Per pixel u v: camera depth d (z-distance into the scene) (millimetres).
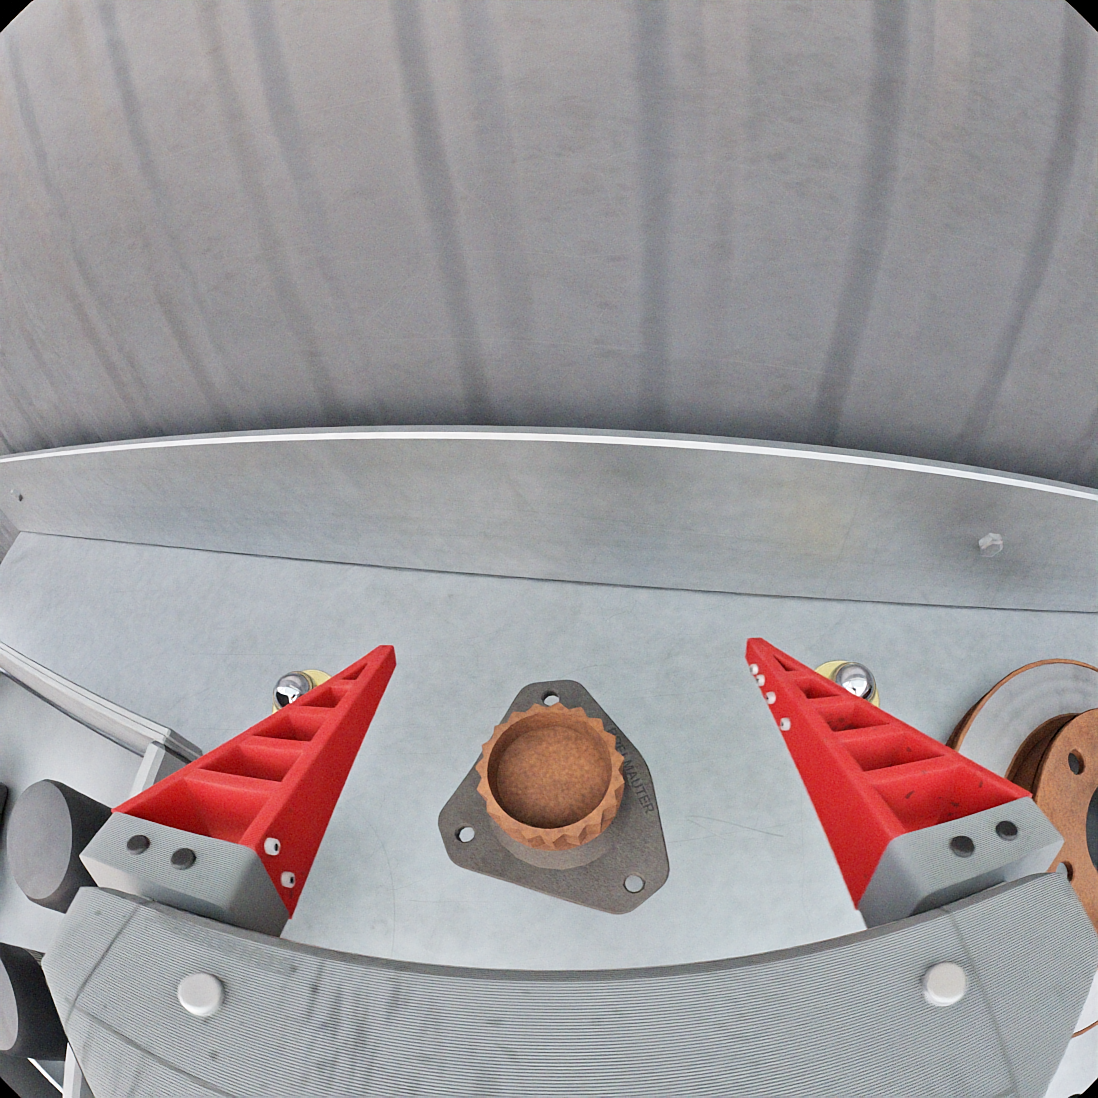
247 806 83
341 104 184
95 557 426
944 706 278
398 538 354
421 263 253
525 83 175
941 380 247
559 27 152
